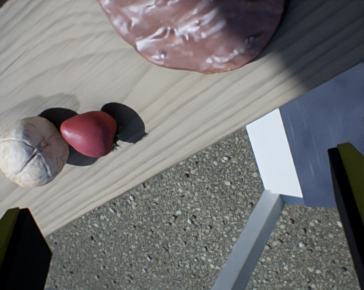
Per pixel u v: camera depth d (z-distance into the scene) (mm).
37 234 134
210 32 266
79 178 369
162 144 326
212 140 311
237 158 1544
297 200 1336
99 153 320
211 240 1747
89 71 320
